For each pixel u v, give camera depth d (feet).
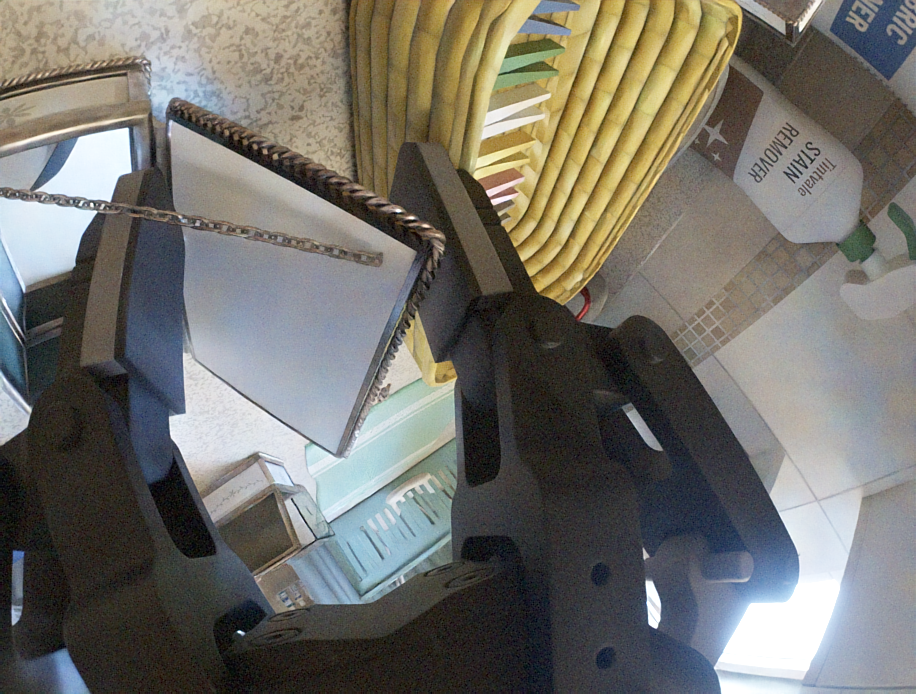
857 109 0.633
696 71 0.364
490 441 0.204
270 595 6.789
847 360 0.993
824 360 1.079
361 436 1.405
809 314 1.077
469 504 0.181
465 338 0.195
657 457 0.218
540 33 0.379
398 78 0.252
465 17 0.169
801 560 1.400
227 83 0.263
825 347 1.060
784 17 0.246
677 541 0.181
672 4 0.313
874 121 0.604
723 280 1.341
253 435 0.845
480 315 0.180
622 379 0.180
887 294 0.568
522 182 0.716
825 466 1.186
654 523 0.197
